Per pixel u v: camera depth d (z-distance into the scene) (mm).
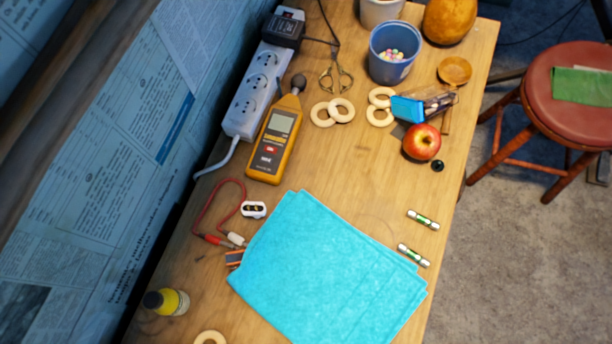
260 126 698
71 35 341
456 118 678
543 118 970
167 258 630
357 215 631
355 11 775
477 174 1314
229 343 578
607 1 1623
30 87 322
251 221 641
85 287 502
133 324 598
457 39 697
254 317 588
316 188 652
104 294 550
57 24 345
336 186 651
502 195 1373
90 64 289
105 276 538
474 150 1438
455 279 1287
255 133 683
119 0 314
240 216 645
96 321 552
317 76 729
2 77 311
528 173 1393
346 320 570
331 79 724
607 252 1281
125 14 307
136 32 320
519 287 1264
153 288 615
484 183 1392
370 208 634
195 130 657
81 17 345
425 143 611
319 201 644
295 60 745
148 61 482
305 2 793
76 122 289
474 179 1340
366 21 734
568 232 1312
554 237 1310
